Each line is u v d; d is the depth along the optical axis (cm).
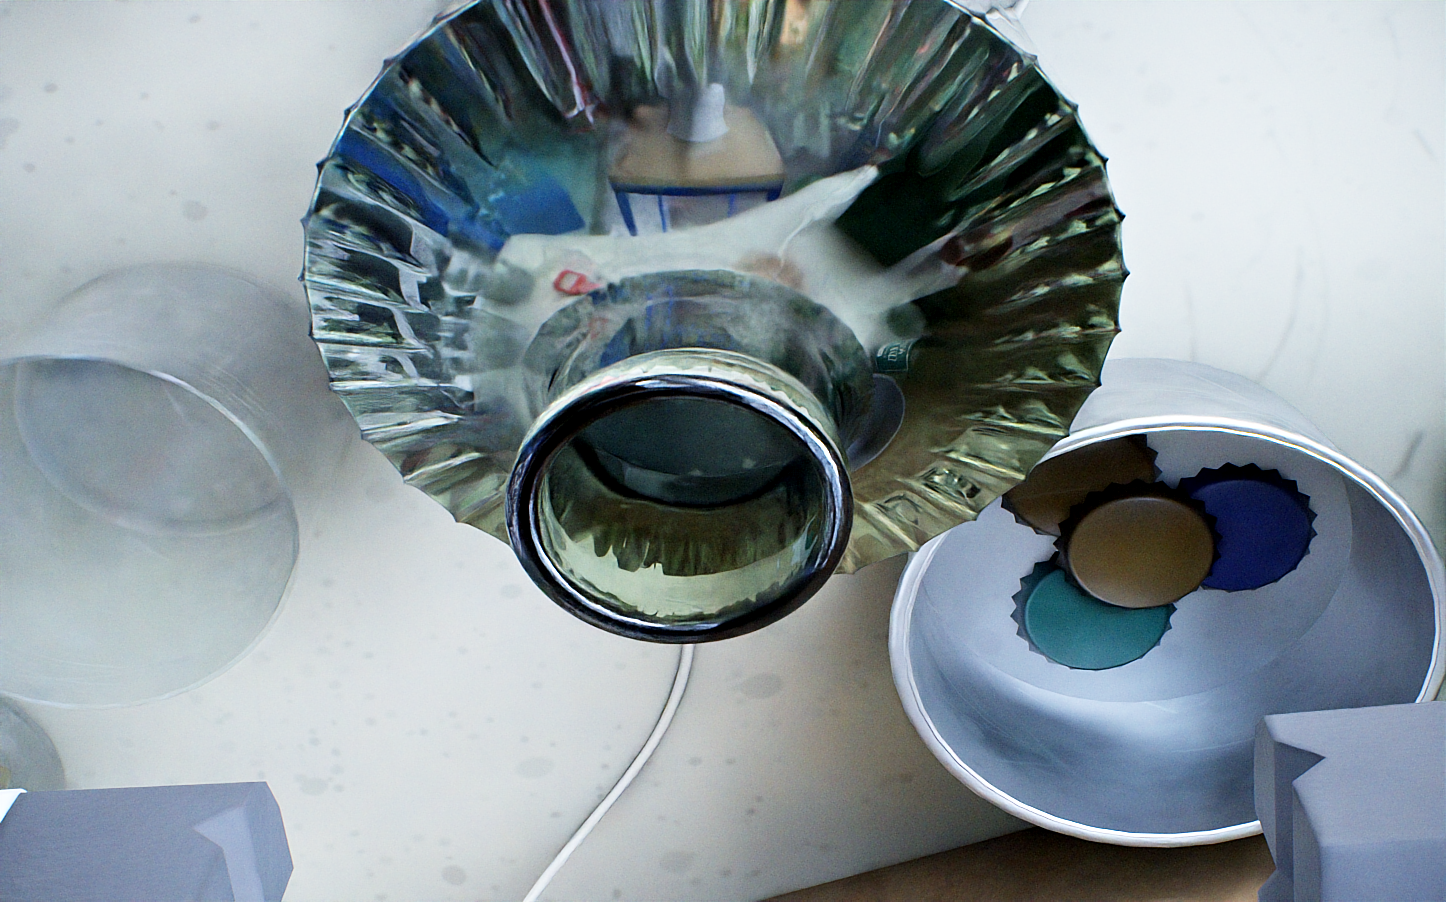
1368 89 59.3
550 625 64.5
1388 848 10.4
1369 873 10.4
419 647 64.7
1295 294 61.2
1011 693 63.5
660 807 66.4
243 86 59.3
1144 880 61.9
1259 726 11.8
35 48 58.9
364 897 67.4
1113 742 62.6
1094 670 64.0
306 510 63.4
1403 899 10.4
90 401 62.3
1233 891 60.1
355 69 59.2
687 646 64.5
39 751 65.9
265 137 59.8
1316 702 61.3
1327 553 63.2
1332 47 58.9
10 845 11.2
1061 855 64.4
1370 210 60.4
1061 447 54.9
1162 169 60.1
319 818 66.6
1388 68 59.1
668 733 65.6
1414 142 59.8
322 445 62.7
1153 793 60.2
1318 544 63.1
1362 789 10.8
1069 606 63.1
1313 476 62.5
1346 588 63.0
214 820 11.4
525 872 67.2
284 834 12.2
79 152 59.9
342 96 59.4
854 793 66.3
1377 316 61.4
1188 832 58.4
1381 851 10.4
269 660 64.9
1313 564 63.3
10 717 65.5
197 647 64.7
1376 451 62.7
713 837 66.8
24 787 66.3
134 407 62.3
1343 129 59.7
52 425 62.5
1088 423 56.1
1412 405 62.3
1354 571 62.7
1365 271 61.0
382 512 63.4
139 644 64.7
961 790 66.2
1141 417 54.7
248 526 63.5
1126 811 59.4
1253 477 62.0
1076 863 63.8
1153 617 63.3
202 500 63.3
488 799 66.4
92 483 63.1
